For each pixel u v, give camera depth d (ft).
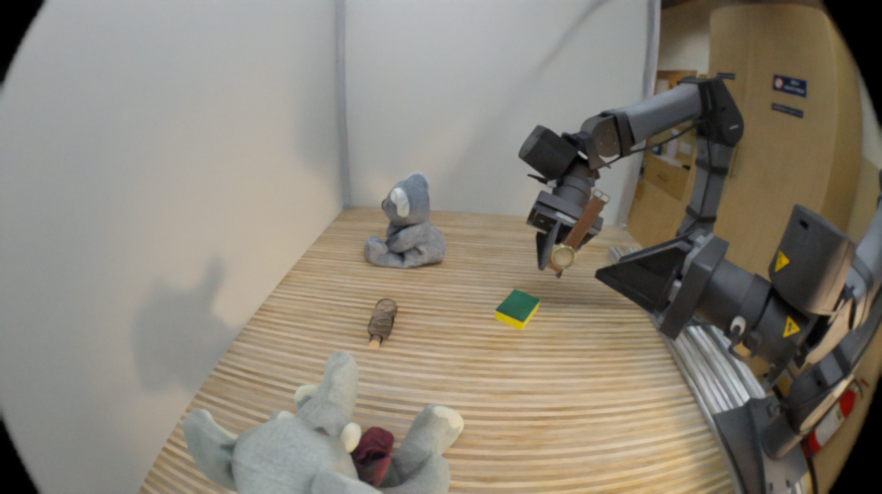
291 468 0.460
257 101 1.522
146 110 0.779
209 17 0.937
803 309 0.354
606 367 1.428
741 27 2.468
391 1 2.243
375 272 2.202
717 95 0.994
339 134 2.885
